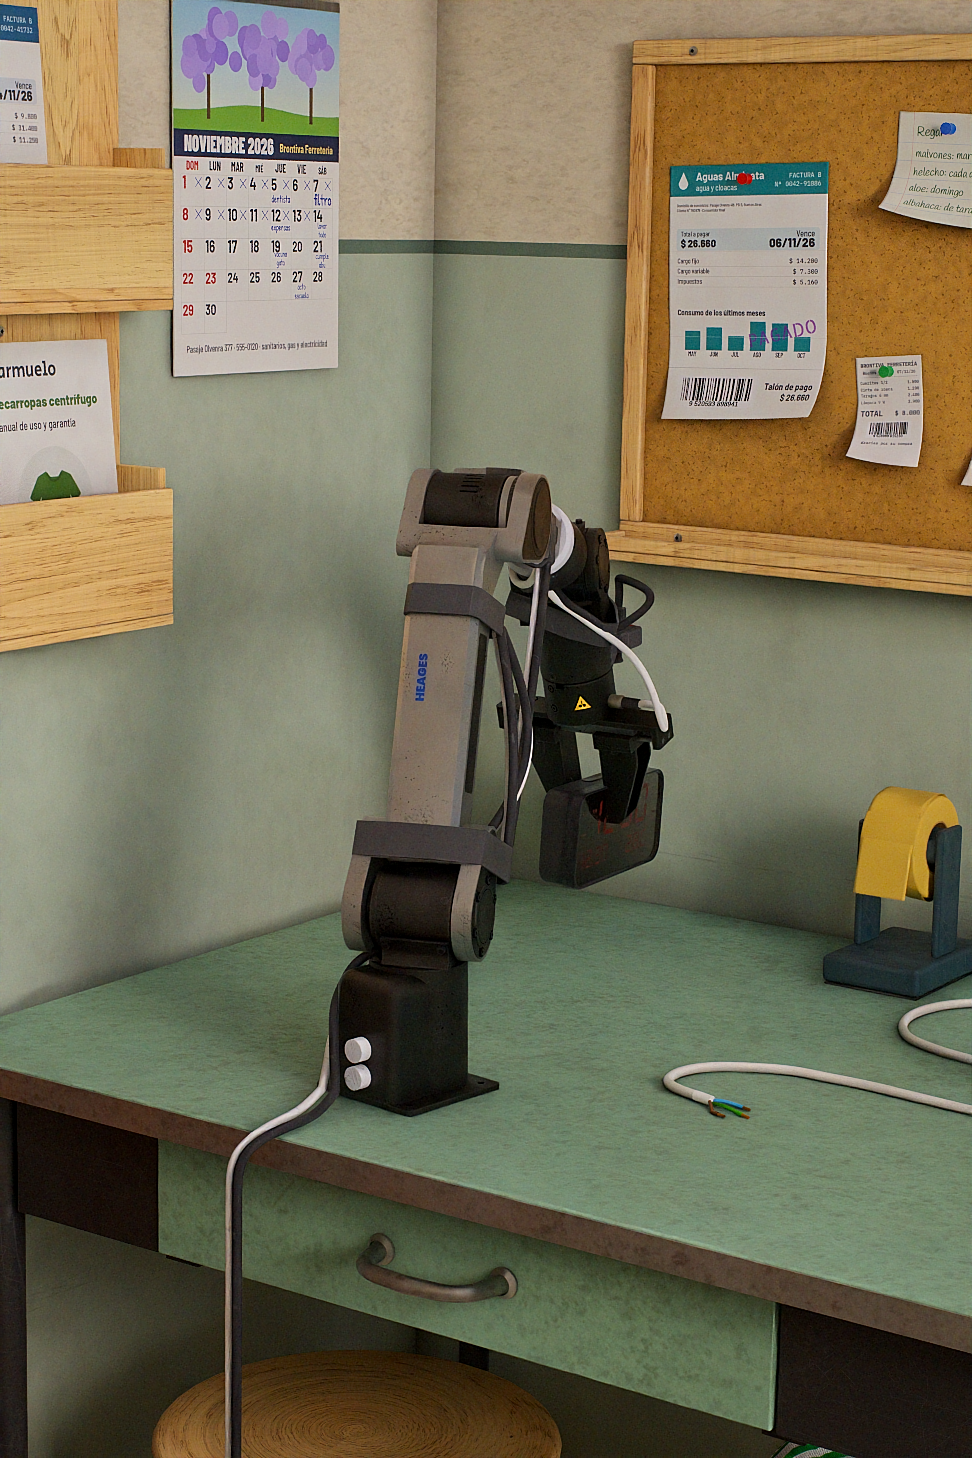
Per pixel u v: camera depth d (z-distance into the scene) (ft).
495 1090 6.314
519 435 8.141
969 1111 6.192
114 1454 7.679
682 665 7.933
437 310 8.246
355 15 7.799
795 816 7.791
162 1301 7.772
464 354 8.213
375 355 8.057
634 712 7.426
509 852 6.311
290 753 7.952
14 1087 6.410
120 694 7.333
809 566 7.429
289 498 7.812
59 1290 7.414
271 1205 6.162
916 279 7.335
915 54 7.226
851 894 7.724
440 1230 5.900
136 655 7.367
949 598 7.434
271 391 7.693
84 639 7.196
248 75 7.434
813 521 7.604
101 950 7.391
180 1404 6.982
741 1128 6.085
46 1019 6.793
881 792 7.241
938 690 7.489
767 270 7.574
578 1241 5.561
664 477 7.852
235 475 7.610
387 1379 7.153
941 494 7.378
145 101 7.145
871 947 7.302
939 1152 5.954
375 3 7.866
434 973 6.182
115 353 7.126
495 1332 5.854
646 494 7.893
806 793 7.761
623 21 7.758
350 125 7.839
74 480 6.966
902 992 7.111
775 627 7.746
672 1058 6.578
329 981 7.174
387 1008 6.123
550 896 8.108
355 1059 6.166
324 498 7.941
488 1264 5.840
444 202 8.180
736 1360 5.520
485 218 8.106
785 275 7.545
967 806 7.487
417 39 8.043
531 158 7.989
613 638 7.271
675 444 7.817
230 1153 6.059
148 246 6.918
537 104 7.953
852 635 7.613
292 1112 6.070
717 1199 5.644
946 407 7.336
